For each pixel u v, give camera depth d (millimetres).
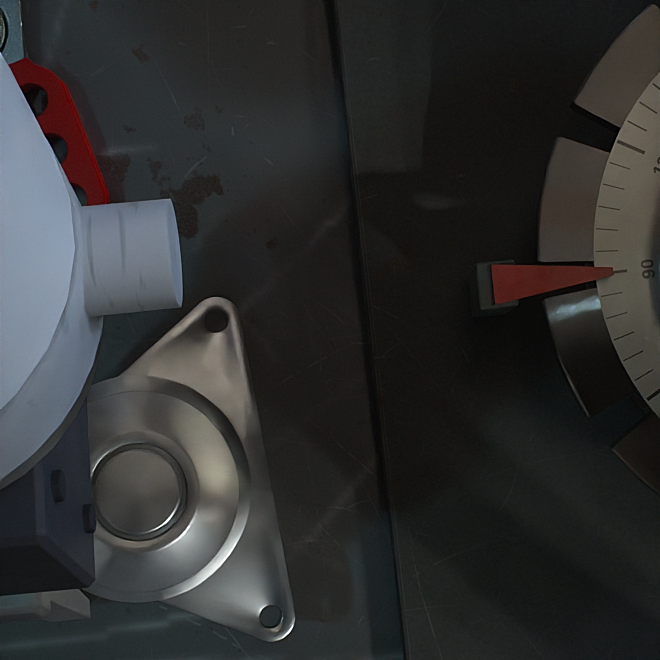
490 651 516
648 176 475
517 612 516
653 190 475
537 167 521
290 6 541
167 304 316
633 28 477
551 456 518
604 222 475
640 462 473
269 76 540
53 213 288
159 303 315
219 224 539
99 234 311
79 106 542
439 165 522
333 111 539
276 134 539
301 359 537
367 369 536
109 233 311
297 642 534
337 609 534
